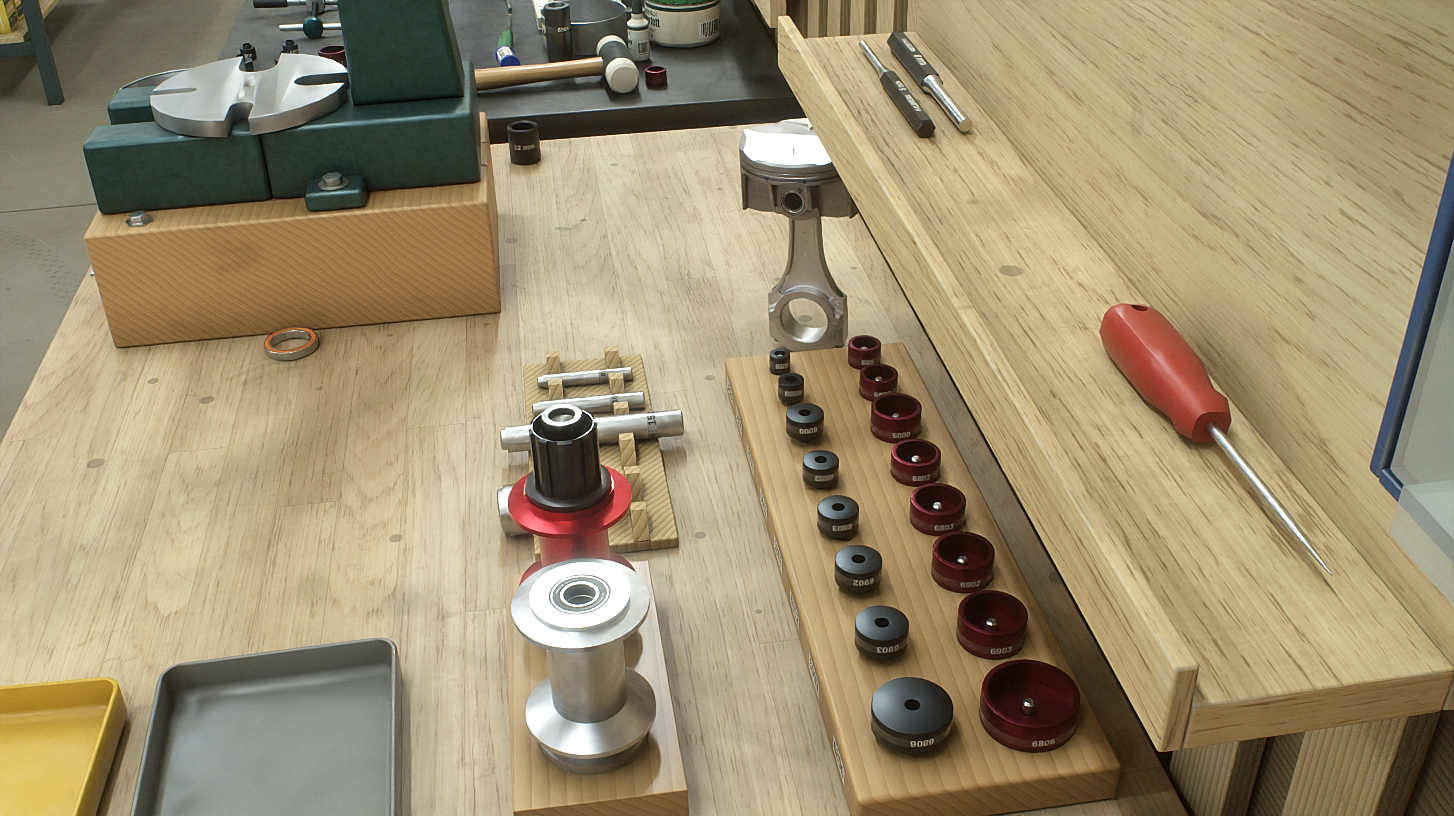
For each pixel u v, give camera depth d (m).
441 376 1.072
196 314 1.114
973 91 0.823
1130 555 0.439
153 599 0.857
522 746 0.705
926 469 0.890
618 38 1.582
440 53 1.100
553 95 1.526
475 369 1.080
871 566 0.799
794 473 0.912
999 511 0.914
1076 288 0.621
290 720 0.764
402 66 1.101
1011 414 0.519
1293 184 0.481
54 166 3.816
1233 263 0.530
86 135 4.007
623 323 1.135
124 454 0.992
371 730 0.757
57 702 0.766
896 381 0.980
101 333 1.142
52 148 3.930
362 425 1.017
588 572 0.676
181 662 0.809
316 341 1.110
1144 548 0.467
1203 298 0.558
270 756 0.742
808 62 0.833
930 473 0.893
